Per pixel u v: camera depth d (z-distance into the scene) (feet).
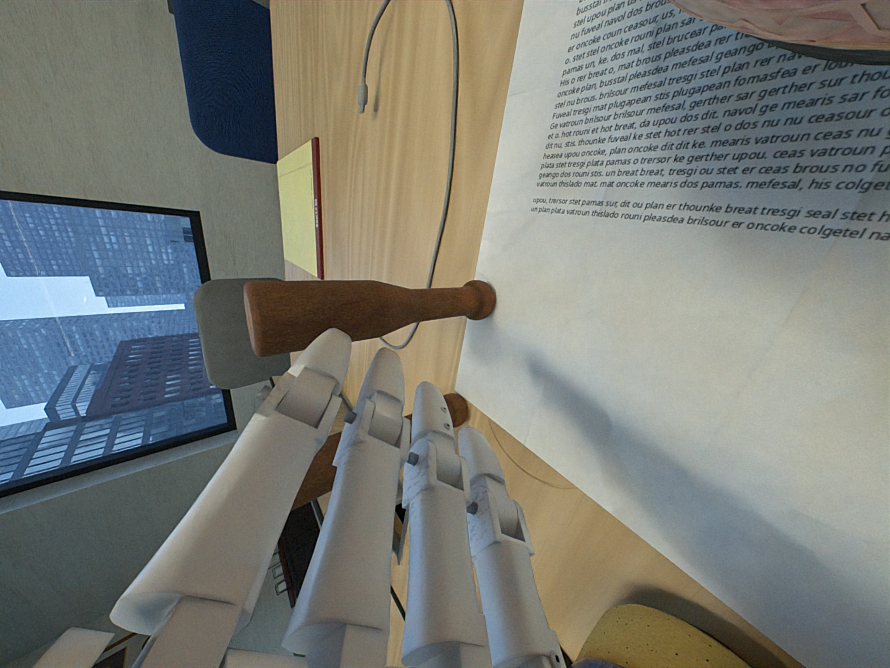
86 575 5.713
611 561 0.497
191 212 4.809
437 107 0.688
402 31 0.753
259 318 0.322
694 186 0.348
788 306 0.302
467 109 0.616
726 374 0.348
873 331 0.264
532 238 0.532
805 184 0.283
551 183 0.489
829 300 0.281
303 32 1.324
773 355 0.316
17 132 3.289
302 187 1.605
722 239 0.335
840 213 0.269
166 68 3.792
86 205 4.068
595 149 0.428
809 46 0.202
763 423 0.328
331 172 1.277
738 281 0.329
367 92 0.851
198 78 2.628
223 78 2.716
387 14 0.795
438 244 0.743
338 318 0.383
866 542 0.282
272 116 3.135
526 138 0.514
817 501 0.304
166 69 3.796
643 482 0.438
